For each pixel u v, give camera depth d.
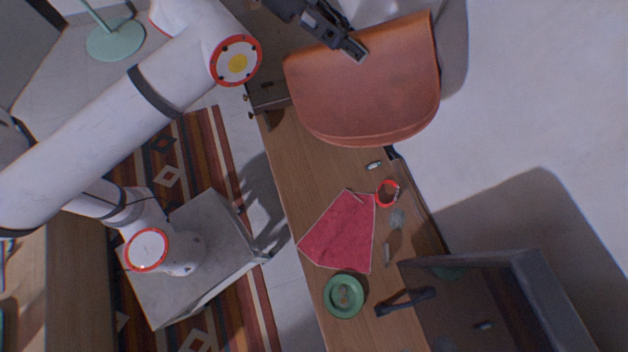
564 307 0.260
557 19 0.320
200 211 0.934
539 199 0.420
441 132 0.609
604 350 0.396
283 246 1.278
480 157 0.515
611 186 0.321
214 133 1.485
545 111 0.368
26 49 1.566
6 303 0.801
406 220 0.767
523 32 0.363
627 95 0.281
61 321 0.840
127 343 1.129
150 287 0.847
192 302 0.833
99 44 1.672
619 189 0.314
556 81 0.342
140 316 1.165
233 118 1.525
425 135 0.677
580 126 0.332
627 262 0.330
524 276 0.270
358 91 0.415
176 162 1.422
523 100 0.394
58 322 0.830
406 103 0.398
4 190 0.311
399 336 0.664
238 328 1.152
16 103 1.549
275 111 0.892
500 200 0.501
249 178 1.398
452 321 0.451
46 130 1.488
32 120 1.510
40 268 0.836
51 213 0.352
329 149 0.844
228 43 0.317
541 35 0.342
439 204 0.718
